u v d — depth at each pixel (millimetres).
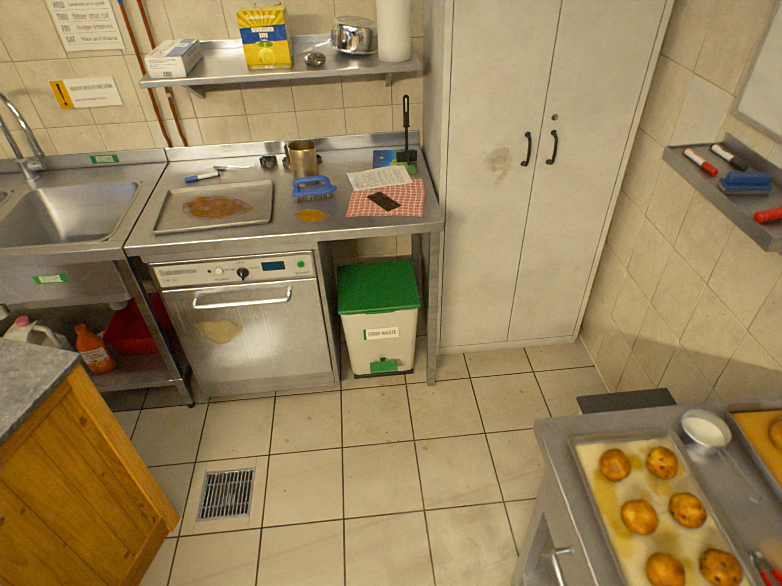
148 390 2364
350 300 2115
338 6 1859
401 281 2200
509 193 1909
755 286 1367
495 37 1550
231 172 2063
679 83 1609
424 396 2284
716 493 973
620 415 1114
